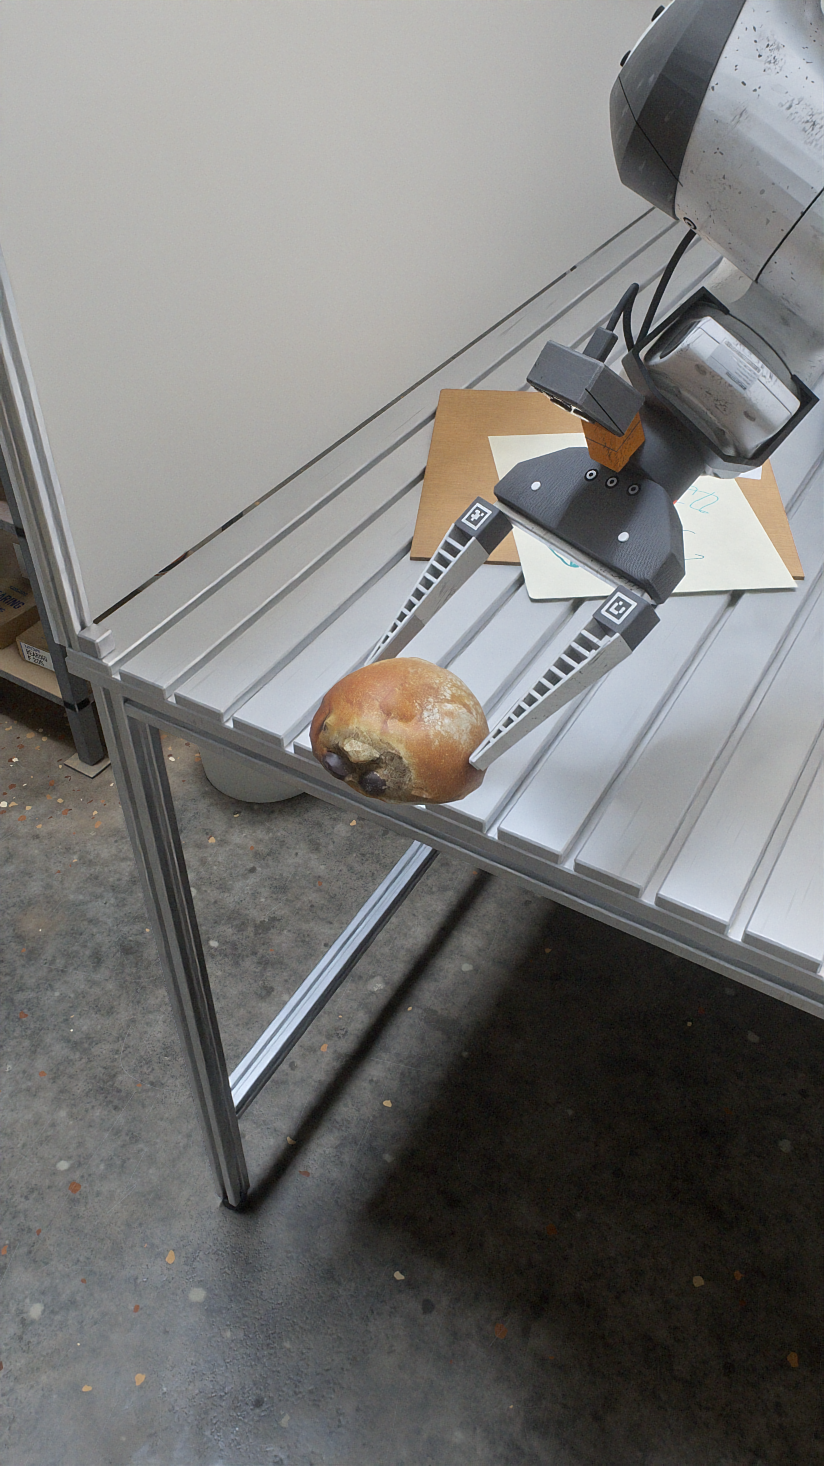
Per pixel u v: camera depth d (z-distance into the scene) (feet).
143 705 2.812
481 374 3.955
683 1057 5.249
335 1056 5.264
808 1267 4.530
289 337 3.151
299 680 2.638
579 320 4.309
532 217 4.252
